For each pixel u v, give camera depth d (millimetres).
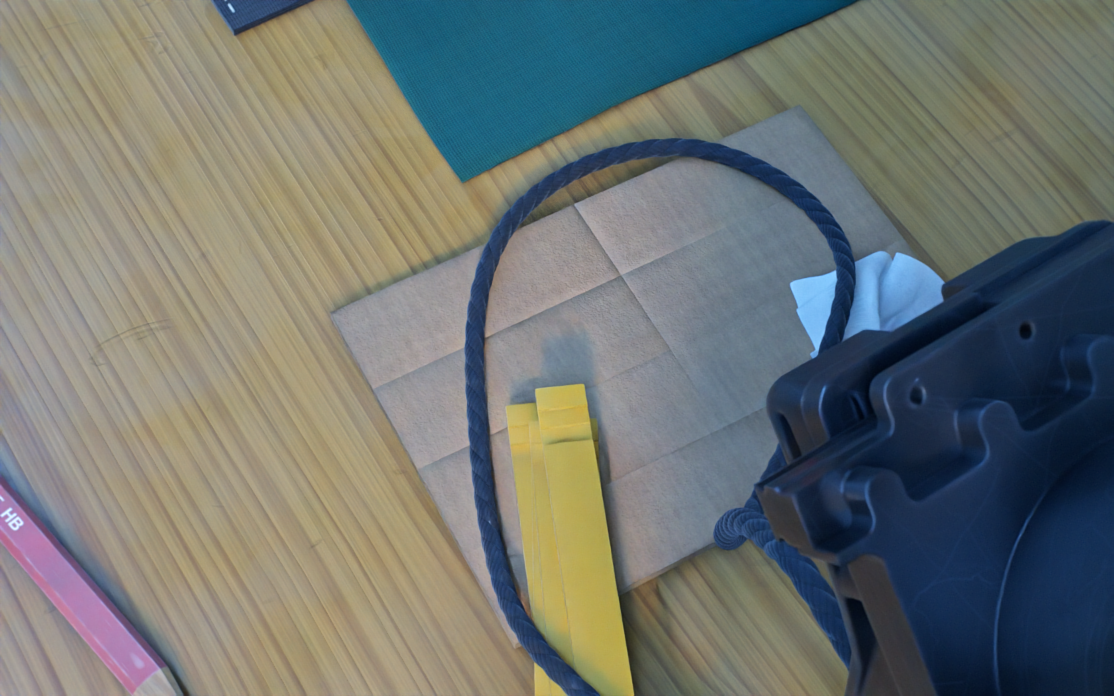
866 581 231
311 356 542
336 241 565
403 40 605
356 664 491
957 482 228
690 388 534
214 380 538
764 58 606
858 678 315
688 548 506
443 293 550
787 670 492
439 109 591
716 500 514
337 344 545
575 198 574
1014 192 578
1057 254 257
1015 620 228
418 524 514
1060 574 222
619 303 549
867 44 610
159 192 574
